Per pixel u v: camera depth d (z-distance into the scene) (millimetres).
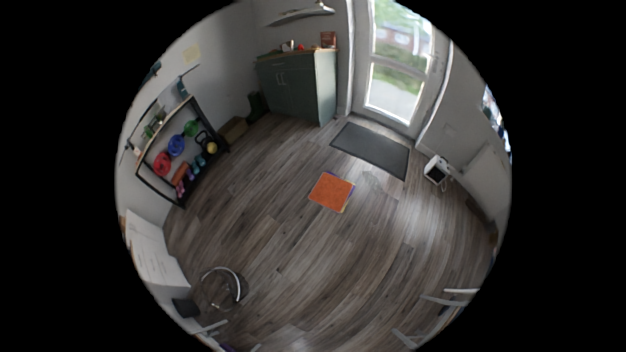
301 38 693
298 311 504
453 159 752
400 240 685
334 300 539
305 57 642
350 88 1088
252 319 431
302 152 1124
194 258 658
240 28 428
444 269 442
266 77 1000
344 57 756
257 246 752
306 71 764
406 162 990
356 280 598
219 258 691
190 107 770
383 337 244
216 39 355
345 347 253
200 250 708
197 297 424
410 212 770
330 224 803
